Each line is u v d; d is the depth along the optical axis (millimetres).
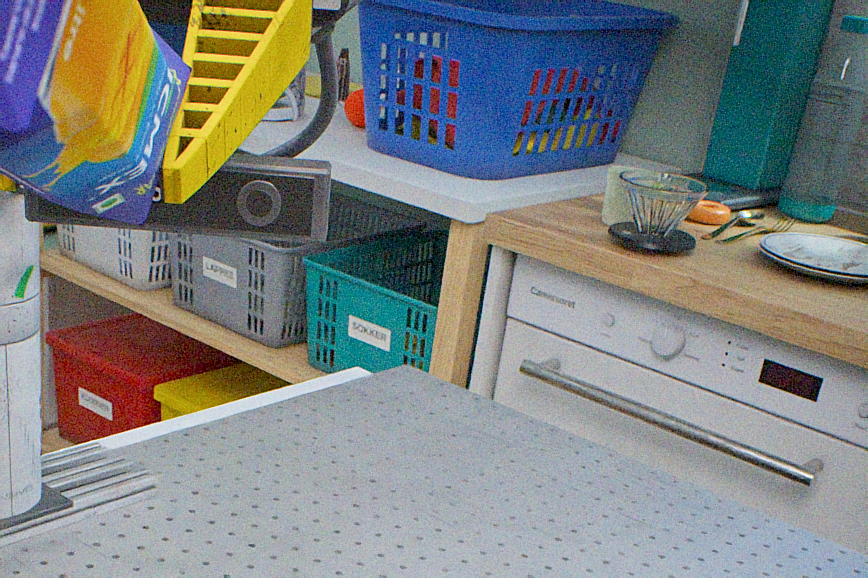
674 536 1161
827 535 1623
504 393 1909
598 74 2219
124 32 244
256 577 1016
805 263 1624
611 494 1226
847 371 1541
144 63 274
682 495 1242
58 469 1114
